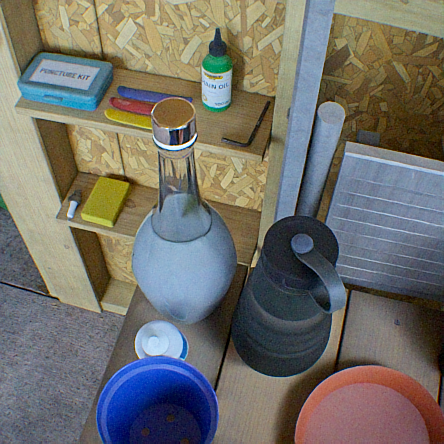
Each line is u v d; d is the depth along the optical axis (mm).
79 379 1429
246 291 496
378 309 617
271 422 550
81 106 829
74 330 1501
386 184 492
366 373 562
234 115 834
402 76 761
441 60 719
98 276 1434
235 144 800
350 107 835
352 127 867
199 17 770
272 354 510
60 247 1265
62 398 1400
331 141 468
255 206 1101
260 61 808
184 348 540
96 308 1508
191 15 770
